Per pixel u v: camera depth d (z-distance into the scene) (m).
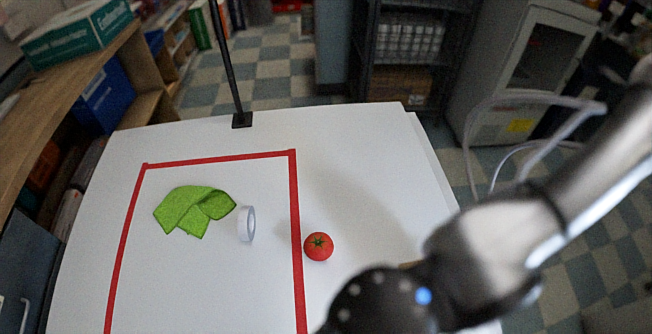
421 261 0.161
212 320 0.437
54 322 0.391
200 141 0.721
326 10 1.461
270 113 0.784
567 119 1.460
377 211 0.579
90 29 0.713
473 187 0.314
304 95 1.986
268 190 0.617
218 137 0.728
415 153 0.680
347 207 0.587
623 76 1.169
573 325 0.888
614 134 0.099
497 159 1.579
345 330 0.144
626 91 0.105
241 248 0.530
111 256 0.505
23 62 0.761
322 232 0.511
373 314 0.141
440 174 0.640
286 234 0.549
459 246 0.140
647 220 1.174
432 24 1.275
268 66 2.268
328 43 1.643
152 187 0.625
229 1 2.526
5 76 0.672
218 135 0.733
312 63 2.280
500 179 1.479
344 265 0.506
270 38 2.636
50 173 0.889
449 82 1.454
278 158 0.676
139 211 0.581
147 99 1.243
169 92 1.970
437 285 0.148
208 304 0.456
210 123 0.766
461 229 0.143
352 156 0.676
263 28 2.819
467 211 0.147
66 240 0.717
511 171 1.515
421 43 1.252
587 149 0.113
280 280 0.489
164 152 0.699
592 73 1.134
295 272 0.499
